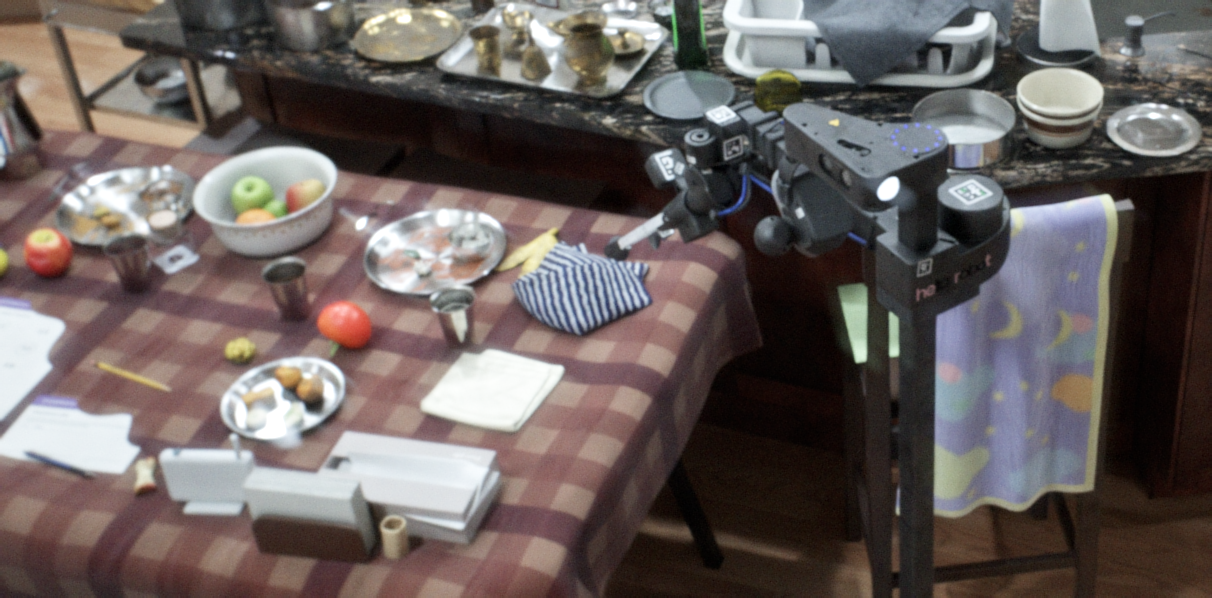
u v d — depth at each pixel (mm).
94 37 5059
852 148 1933
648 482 2586
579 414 2521
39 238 2794
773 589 3241
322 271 2829
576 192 3254
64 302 2754
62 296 2767
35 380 2596
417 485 2321
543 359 2638
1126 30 3081
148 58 3816
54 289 2785
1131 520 3391
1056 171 2786
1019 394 2624
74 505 2360
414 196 3005
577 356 2643
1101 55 3101
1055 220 2475
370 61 3087
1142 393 3413
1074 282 2552
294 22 3078
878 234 2120
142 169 3050
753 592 3235
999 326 2572
